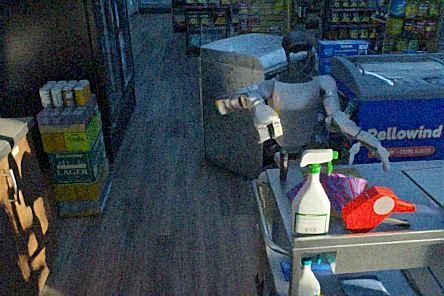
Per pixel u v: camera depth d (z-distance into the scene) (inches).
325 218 45.14
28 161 76.52
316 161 42.71
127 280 87.20
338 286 59.27
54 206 112.93
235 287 85.17
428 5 199.21
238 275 88.33
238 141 122.59
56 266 91.25
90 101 106.44
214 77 119.73
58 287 85.50
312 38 330.01
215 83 120.30
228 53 114.08
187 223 105.43
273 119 55.15
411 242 45.94
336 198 50.79
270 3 210.46
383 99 107.35
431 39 210.37
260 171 73.25
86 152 101.00
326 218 45.22
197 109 182.14
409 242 45.91
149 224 105.15
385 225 48.43
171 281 86.85
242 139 121.28
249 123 117.40
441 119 111.81
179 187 121.65
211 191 119.49
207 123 128.30
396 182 57.43
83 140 99.49
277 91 65.69
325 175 54.97
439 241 46.29
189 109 182.20
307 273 52.05
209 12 286.31
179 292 84.02
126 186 122.37
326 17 306.26
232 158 126.71
